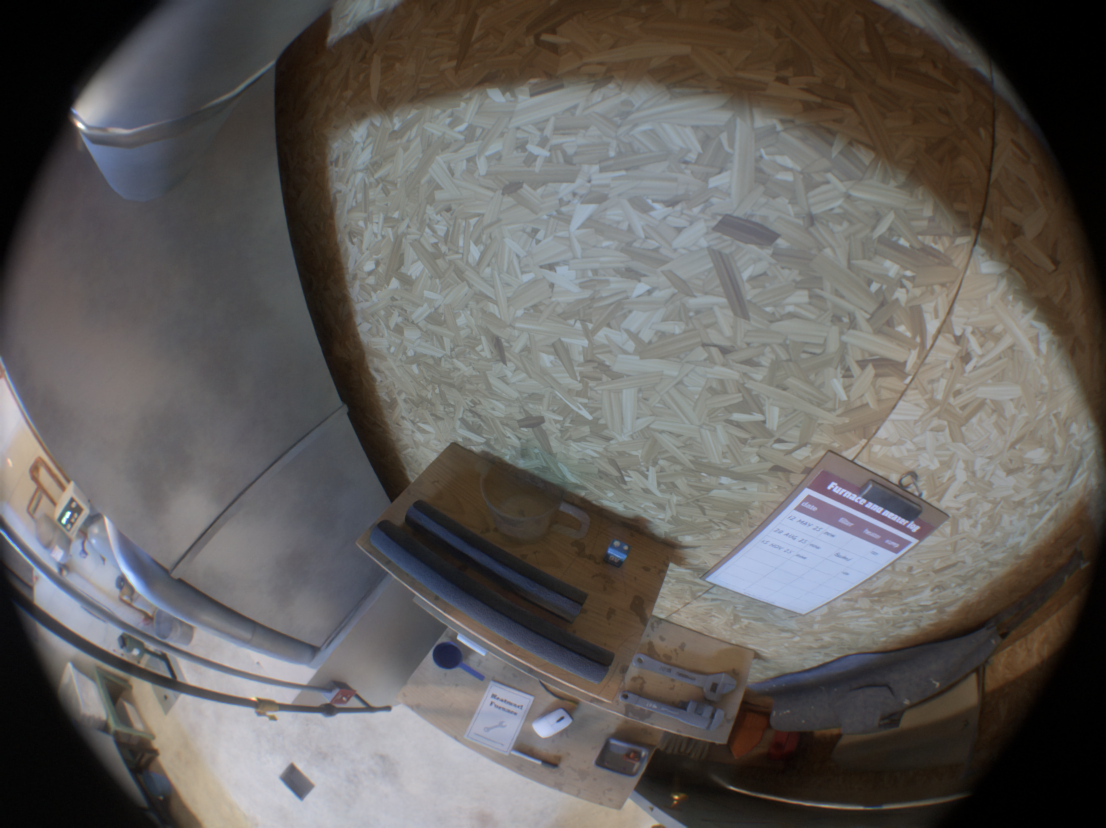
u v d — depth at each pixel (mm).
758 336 226
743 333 232
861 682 376
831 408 220
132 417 175
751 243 188
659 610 603
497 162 236
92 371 104
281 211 289
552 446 436
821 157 121
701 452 323
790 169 140
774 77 100
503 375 399
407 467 770
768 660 554
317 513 549
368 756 898
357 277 426
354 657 736
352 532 664
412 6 129
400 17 141
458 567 401
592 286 275
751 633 503
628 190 209
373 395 629
